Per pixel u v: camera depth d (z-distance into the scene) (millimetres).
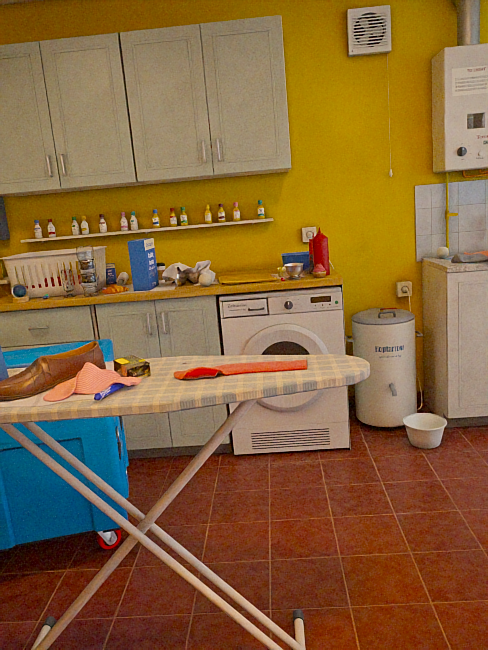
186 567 2015
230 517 2314
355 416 3256
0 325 2753
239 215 3122
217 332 2718
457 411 2901
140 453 2948
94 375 1312
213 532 2218
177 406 1190
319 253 2706
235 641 1653
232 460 2831
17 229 3248
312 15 2941
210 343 2731
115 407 1191
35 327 2718
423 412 3227
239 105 2751
